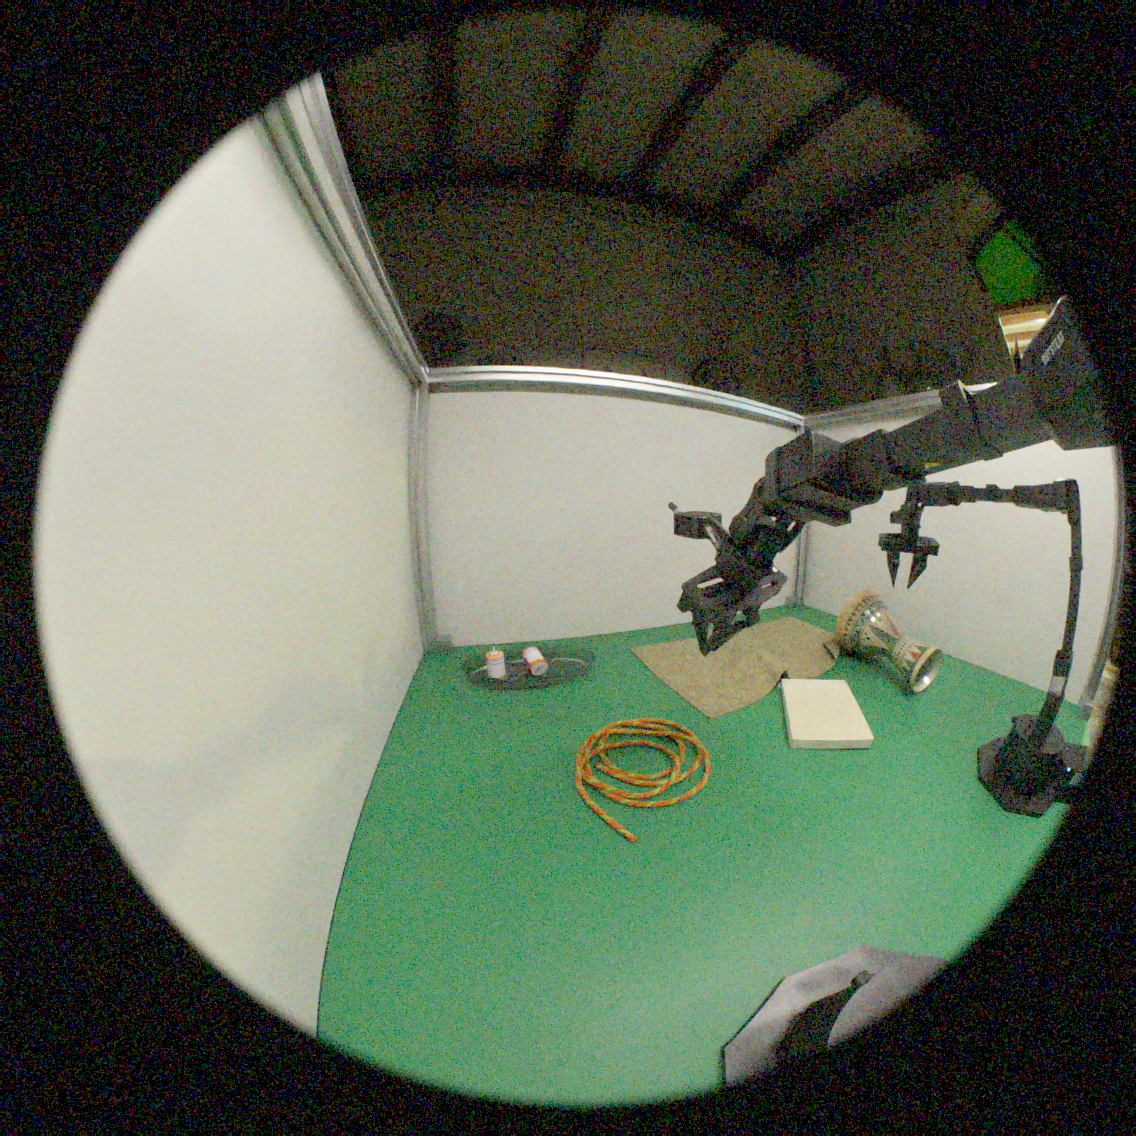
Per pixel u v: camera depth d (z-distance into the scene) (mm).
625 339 1416
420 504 737
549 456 840
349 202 150
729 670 641
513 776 394
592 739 467
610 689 641
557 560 884
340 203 136
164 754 54
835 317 1367
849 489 162
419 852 242
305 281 180
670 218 1325
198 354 86
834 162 545
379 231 985
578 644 876
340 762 273
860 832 204
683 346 1490
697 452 946
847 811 244
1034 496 140
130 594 56
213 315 85
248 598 176
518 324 1288
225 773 101
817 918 125
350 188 133
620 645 864
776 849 230
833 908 127
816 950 90
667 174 1113
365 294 309
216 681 122
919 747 288
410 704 550
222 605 143
